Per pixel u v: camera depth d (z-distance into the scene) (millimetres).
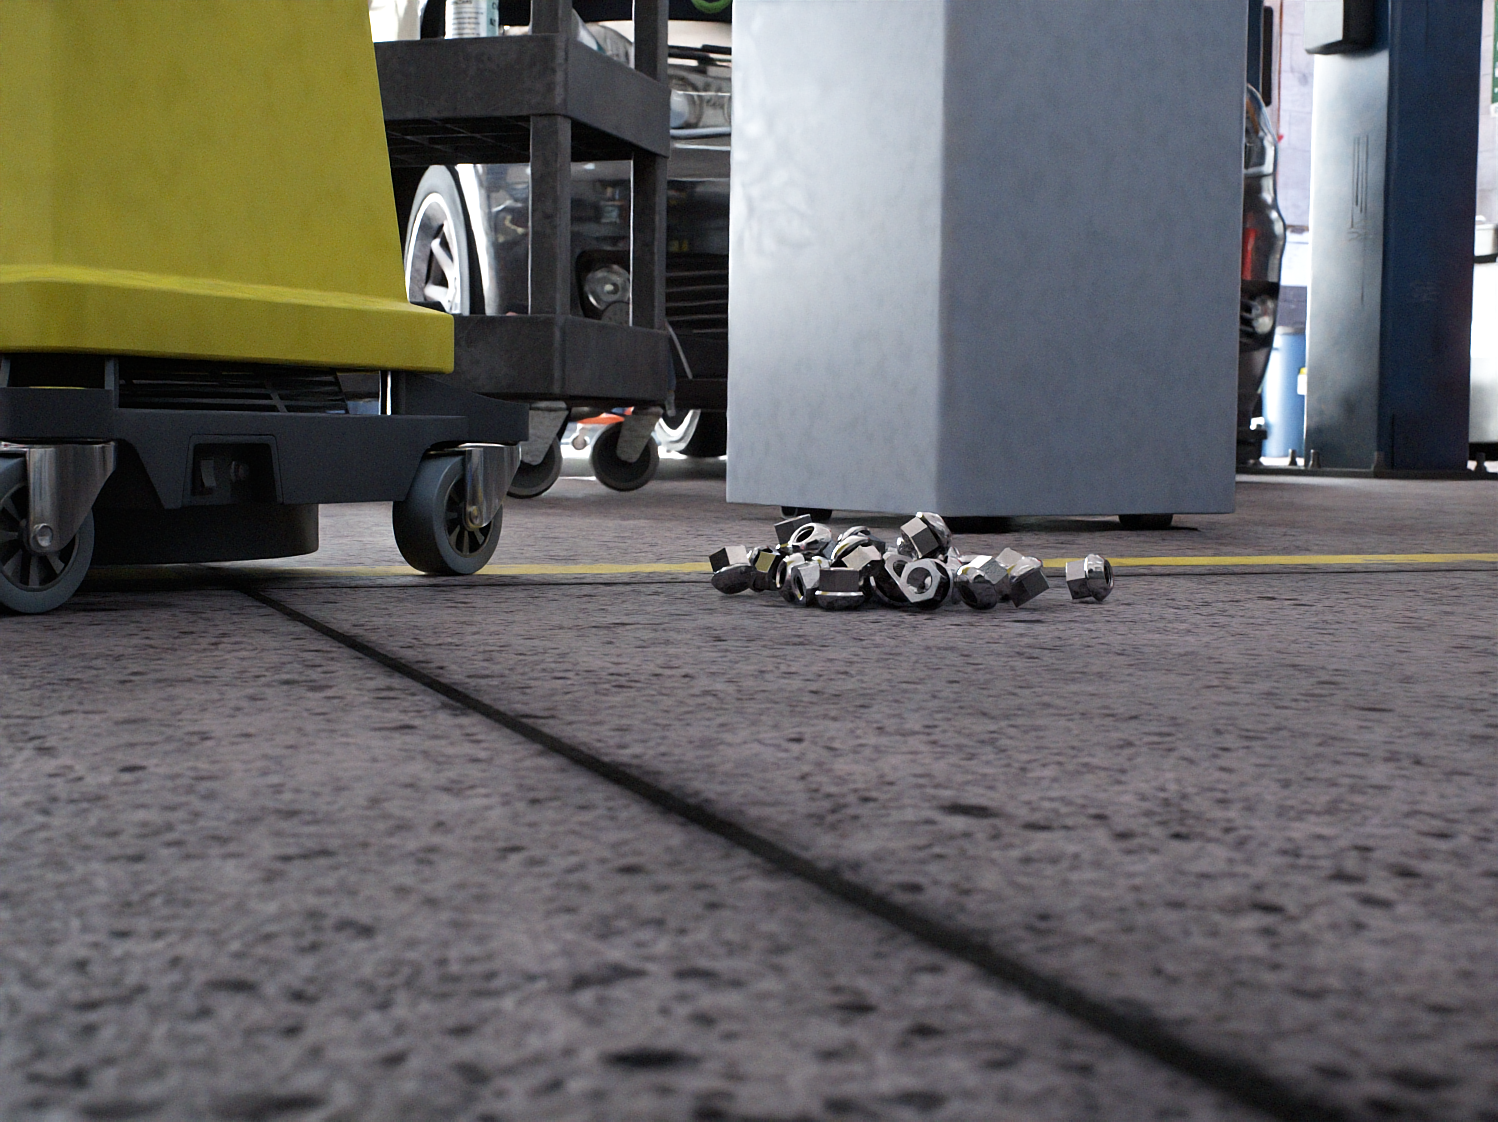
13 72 970
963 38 1733
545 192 2495
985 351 1757
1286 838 428
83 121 970
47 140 958
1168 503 1883
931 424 1766
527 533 1677
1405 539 1775
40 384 960
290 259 1094
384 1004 295
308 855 398
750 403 2002
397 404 1160
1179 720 607
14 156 967
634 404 3745
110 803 450
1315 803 470
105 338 947
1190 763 526
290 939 332
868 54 1831
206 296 1004
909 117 1783
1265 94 5811
